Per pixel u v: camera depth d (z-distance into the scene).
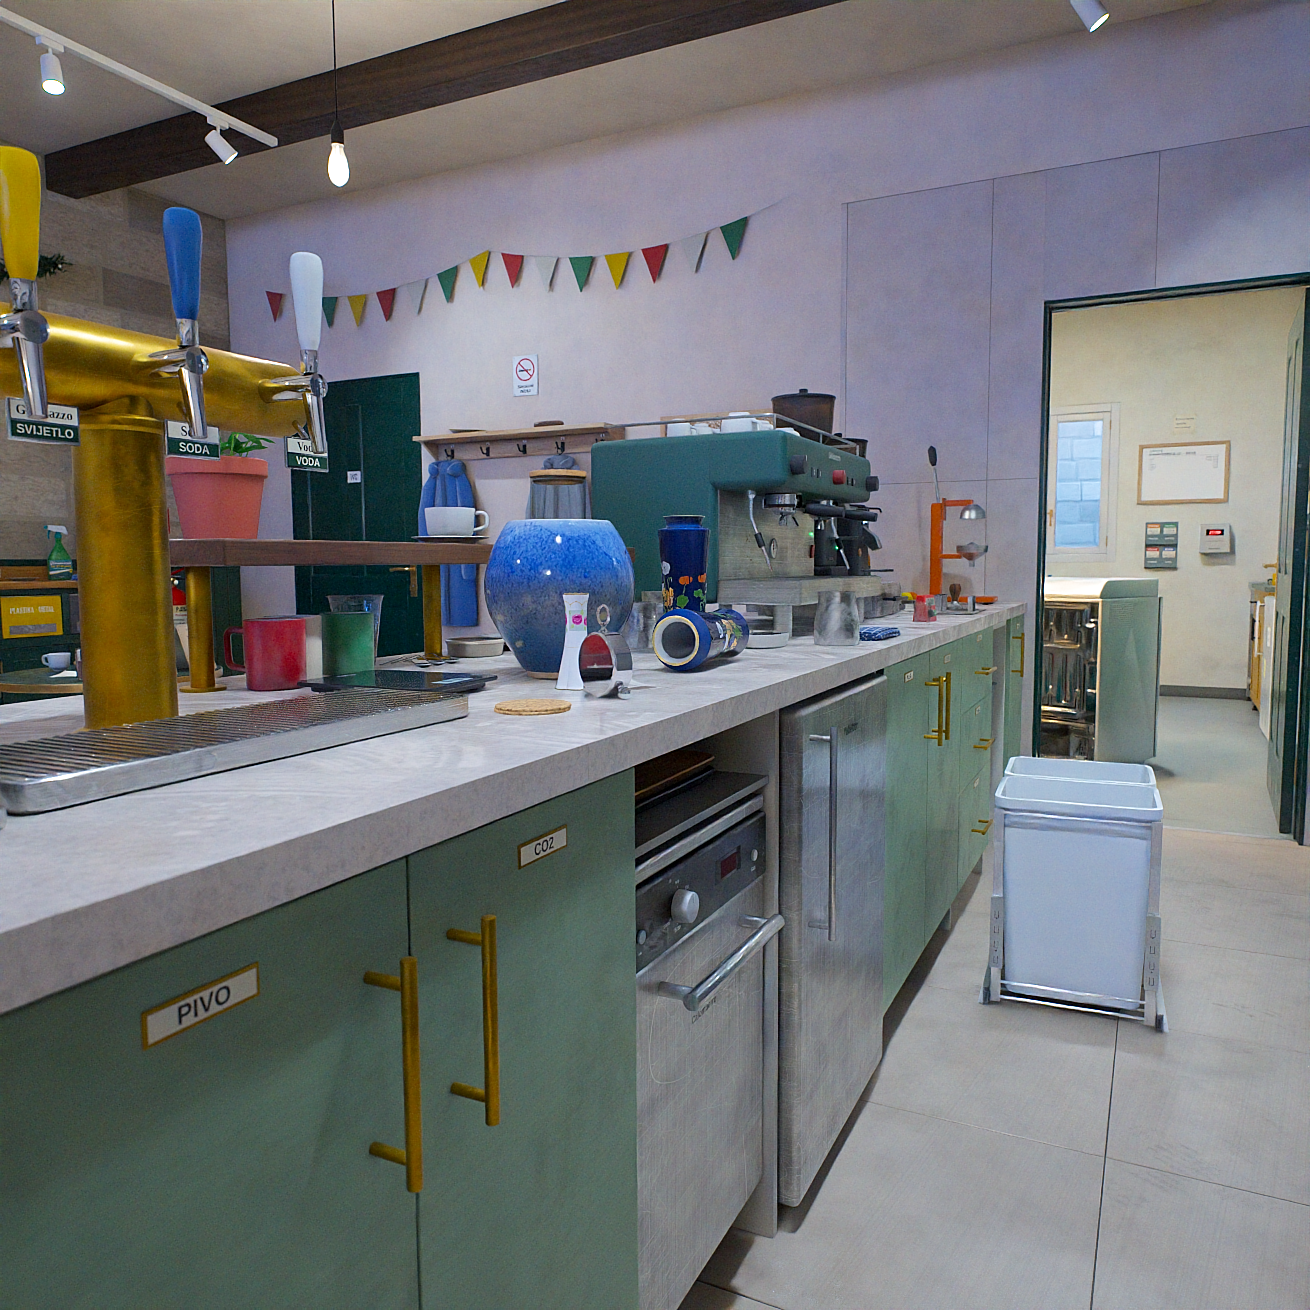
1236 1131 1.888
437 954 0.787
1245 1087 2.045
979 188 4.077
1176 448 7.704
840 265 4.350
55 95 4.349
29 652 4.488
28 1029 0.500
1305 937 2.852
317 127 4.291
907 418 4.278
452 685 1.281
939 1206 1.674
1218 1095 2.015
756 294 4.528
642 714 1.139
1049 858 2.355
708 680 1.462
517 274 5.075
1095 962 2.343
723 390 4.636
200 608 1.359
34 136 4.763
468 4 3.660
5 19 3.371
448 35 3.874
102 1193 0.539
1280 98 3.605
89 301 5.211
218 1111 0.605
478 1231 0.849
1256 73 3.630
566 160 4.899
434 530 1.830
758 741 1.537
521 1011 0.896
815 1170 1.679
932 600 2.848
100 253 5.255
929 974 2.613
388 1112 0.742
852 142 4.285
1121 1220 1.635
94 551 0.955
